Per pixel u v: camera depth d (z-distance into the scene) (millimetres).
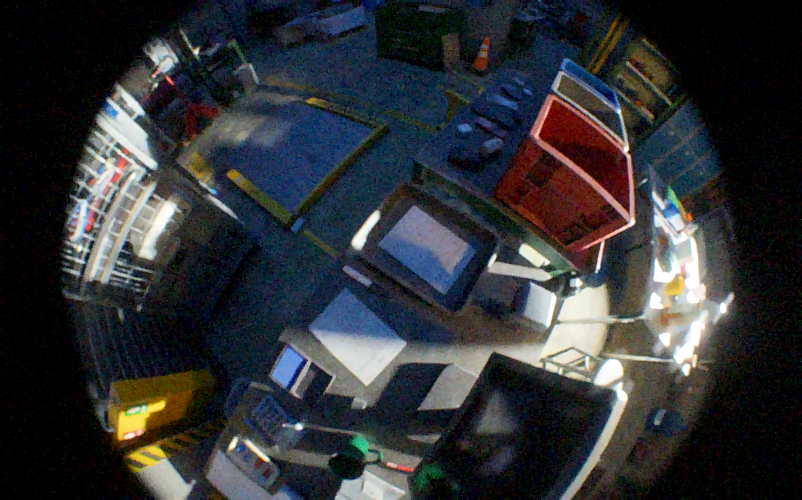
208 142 1710
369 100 1746
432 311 491
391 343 471
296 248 1335
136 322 679
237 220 1166
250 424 394
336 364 457
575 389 171
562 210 414
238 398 767
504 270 516
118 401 204
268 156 1512
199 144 1720
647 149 1084
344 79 1892
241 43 2694
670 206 552
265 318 1211
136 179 391
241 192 1472
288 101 1807
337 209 1407
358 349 467
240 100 1923
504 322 475
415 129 1616
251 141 1615
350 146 1508
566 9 2519
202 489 276
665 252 558
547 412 185
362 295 500
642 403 947
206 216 820
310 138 1549
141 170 362
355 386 444
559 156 306
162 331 860
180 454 330
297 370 438
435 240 524
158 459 231
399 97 1757
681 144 696
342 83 1864
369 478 371
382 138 1585
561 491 96
